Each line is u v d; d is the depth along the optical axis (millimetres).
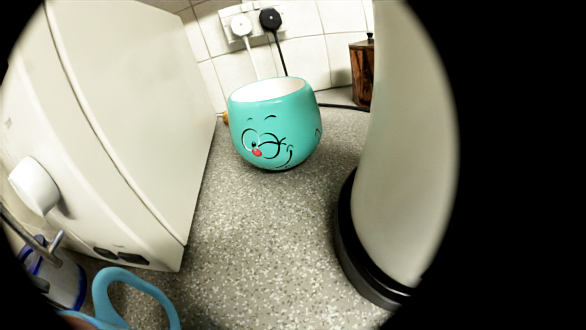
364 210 93
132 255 124
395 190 63
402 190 57
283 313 97
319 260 124
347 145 231
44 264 104
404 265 53
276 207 193
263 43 388
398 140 58
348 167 198
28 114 56
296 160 197
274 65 417
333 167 209
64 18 63
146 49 168
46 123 60
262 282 126
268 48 393
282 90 251
